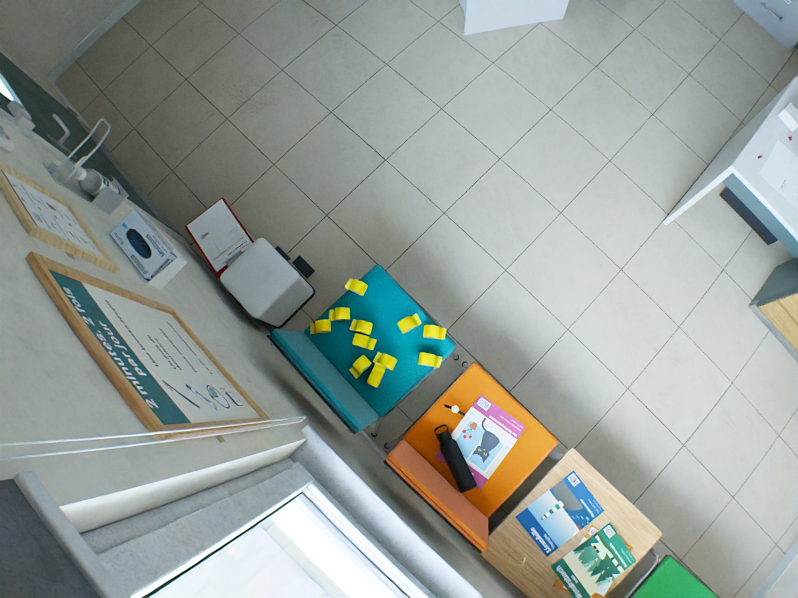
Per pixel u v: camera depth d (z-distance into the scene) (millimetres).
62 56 2914
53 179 1378
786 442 2385
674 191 2652
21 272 776
